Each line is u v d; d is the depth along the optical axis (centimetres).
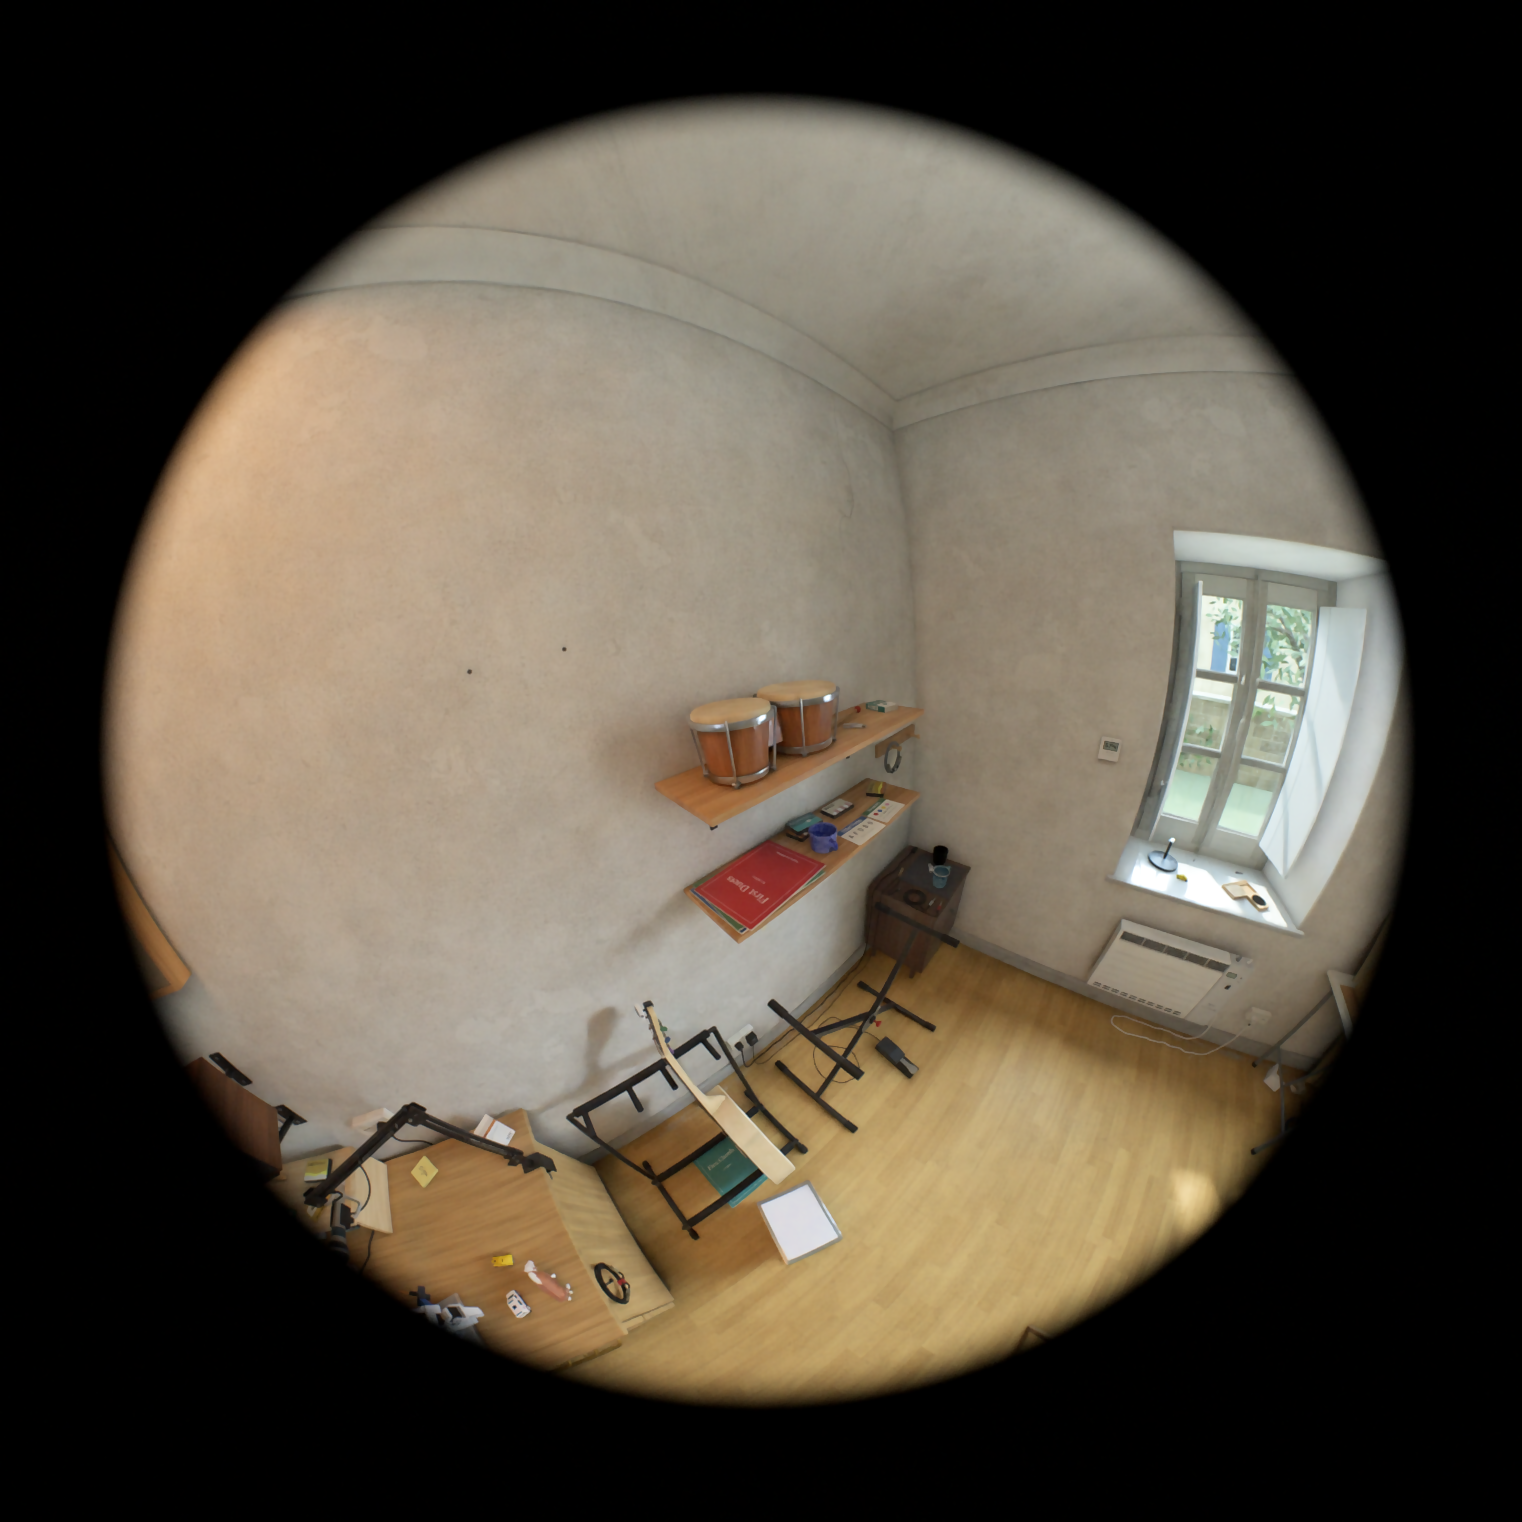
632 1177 78.4
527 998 65.9
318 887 33.6
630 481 62.0
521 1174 42.2
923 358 75.3
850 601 118.7
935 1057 119.4
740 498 81.0
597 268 32.2
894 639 143.7
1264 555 37.5
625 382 52.8
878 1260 41.9
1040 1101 80.8
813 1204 54.9
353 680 36.8
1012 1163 61.6
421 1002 47.6
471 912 56.4
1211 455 34.2
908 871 172.4
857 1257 44.6
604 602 65.9
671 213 22.0
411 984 46.3
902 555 138.9
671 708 81.6
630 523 64.9
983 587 123.4
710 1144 90.1
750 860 100.7
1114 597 83.7
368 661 38.1
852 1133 94.4
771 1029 143.5
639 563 68.7
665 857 87.9
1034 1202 43.0
